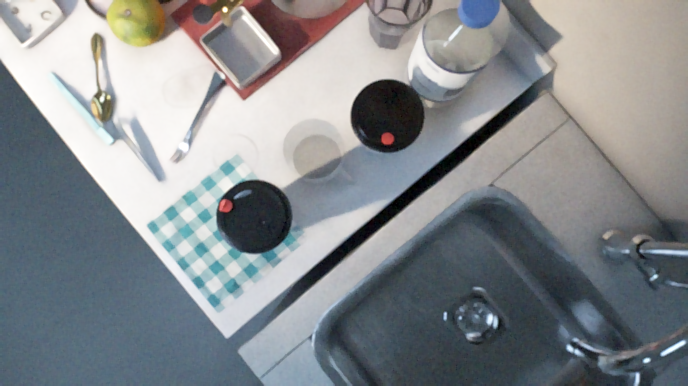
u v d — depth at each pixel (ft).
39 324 5.369
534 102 2.531
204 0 2.523
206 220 2.486
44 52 2.539
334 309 2.458
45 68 2.534
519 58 2.462
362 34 2.547
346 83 2.532
